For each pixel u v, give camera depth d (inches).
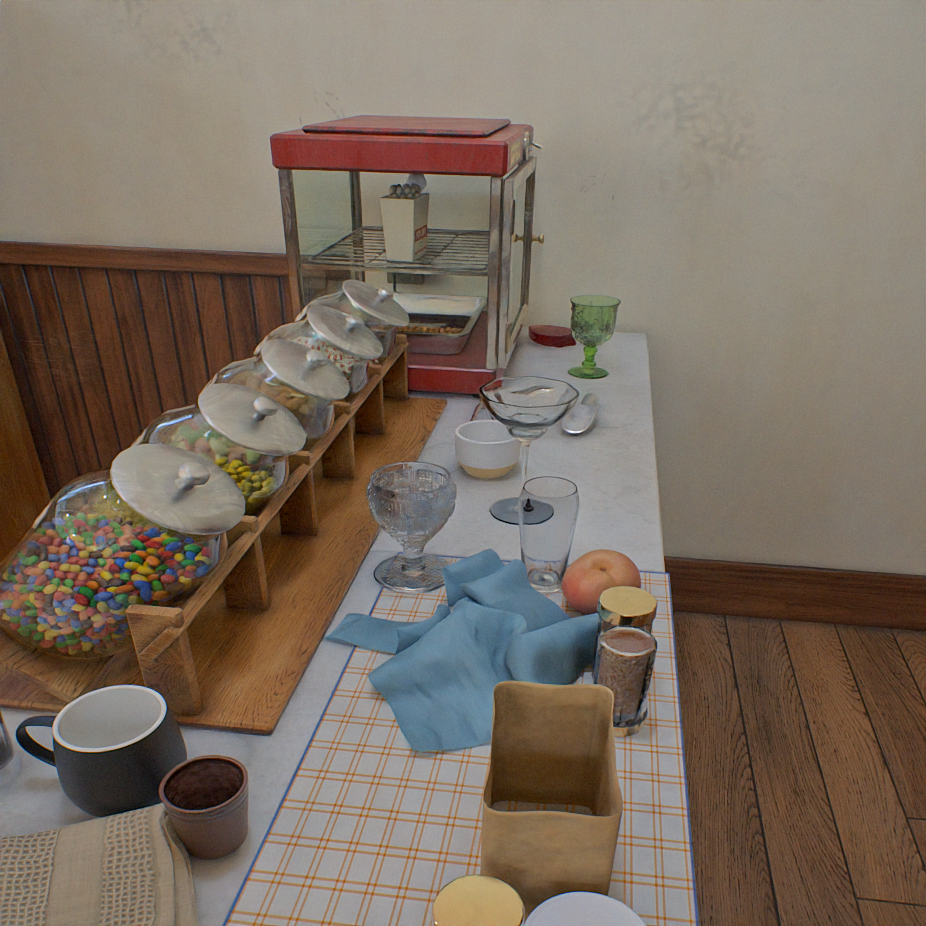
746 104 65.63
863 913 59.36
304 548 40.29
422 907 23.73
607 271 73.78
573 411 56.78
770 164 67.69
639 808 27.04
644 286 74.09
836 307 73.09
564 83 66.35
